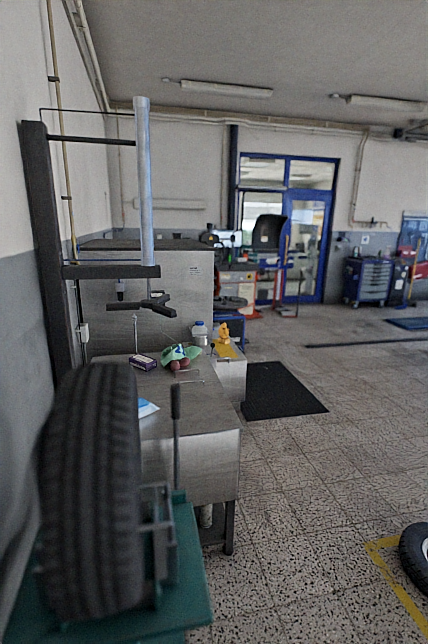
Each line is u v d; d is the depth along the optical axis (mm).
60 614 616
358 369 3810
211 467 1458
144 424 1436
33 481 1285
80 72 2941
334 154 5994
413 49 3369
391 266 6361
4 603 992
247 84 4307
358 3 2685
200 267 2448
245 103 4998
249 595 1480
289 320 5673
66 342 1569
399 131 5686
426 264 6937
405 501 2002
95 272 1507
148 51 3516
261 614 1410
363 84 4235
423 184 6559
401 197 6540
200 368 1994
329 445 2493
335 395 3222
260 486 2093
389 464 2308
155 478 1410
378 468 2268
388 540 1751
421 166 6434
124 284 2366
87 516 581
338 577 1563
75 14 2656
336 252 6593
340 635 1343
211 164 5592
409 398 3194
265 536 1760
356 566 1615
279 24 2991
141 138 1392
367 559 1650
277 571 1585
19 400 1183
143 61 3740
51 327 1533
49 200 1376
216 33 3154
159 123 5241
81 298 2331
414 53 3447
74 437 629
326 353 4262
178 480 1192
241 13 2844
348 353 4276
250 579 1547
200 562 978
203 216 5821
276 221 5738
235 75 4050
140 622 830
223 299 4311
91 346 2450
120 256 2303
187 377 1876
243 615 1405
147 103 1358
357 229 6542
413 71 3850
